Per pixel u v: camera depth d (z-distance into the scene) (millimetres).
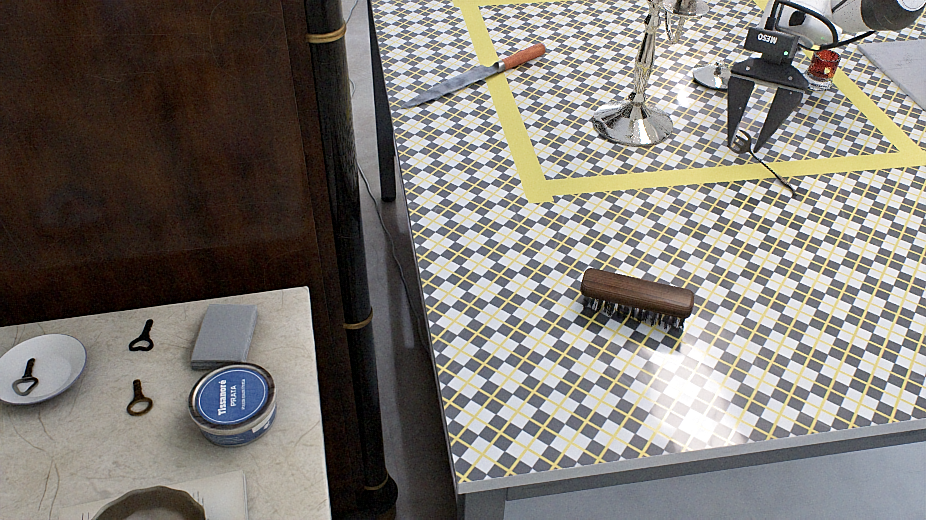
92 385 952
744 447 872
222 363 964
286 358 989
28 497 842
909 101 1397
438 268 1060
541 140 1287
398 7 1631
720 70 1421
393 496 1658
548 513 1476
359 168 2636
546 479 848
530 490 879
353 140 1041
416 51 1497
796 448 915
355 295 1217
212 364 963
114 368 972
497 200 1170
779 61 1197
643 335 979
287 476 866
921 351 968
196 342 978
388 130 2331
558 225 1131
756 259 1085
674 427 879
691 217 1149
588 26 1585
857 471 1555
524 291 1031
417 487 1774
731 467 920
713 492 1515
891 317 1010
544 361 945
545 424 879
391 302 2194
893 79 1443
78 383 954
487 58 1482
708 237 1117
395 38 1533
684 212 1157
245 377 917
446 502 1748
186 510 785
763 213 1159
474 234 1113
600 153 1263
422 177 1208
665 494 1510
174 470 869
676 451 856
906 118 1356
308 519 830
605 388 917
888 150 1284
